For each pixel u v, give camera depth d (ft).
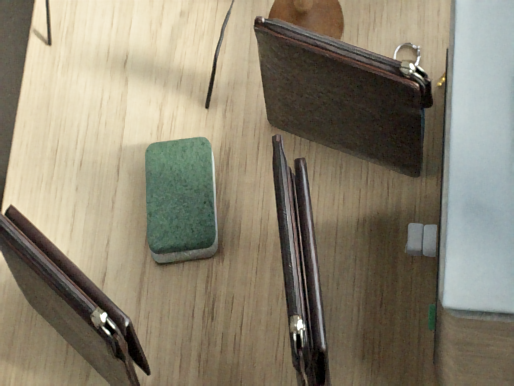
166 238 3.288
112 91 3.525
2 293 3.358
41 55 3.581
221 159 3.429
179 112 3.486
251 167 3.414
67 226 3.404
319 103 3.235
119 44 3.571
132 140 3.470
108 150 3.467
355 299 3.268
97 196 3.425
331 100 3.202
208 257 3.341
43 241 3.036
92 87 3.534
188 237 3.284
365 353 3.220
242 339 3.260
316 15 3.492
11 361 3.294
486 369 2.988
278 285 3.299
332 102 3.207
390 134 3.215
